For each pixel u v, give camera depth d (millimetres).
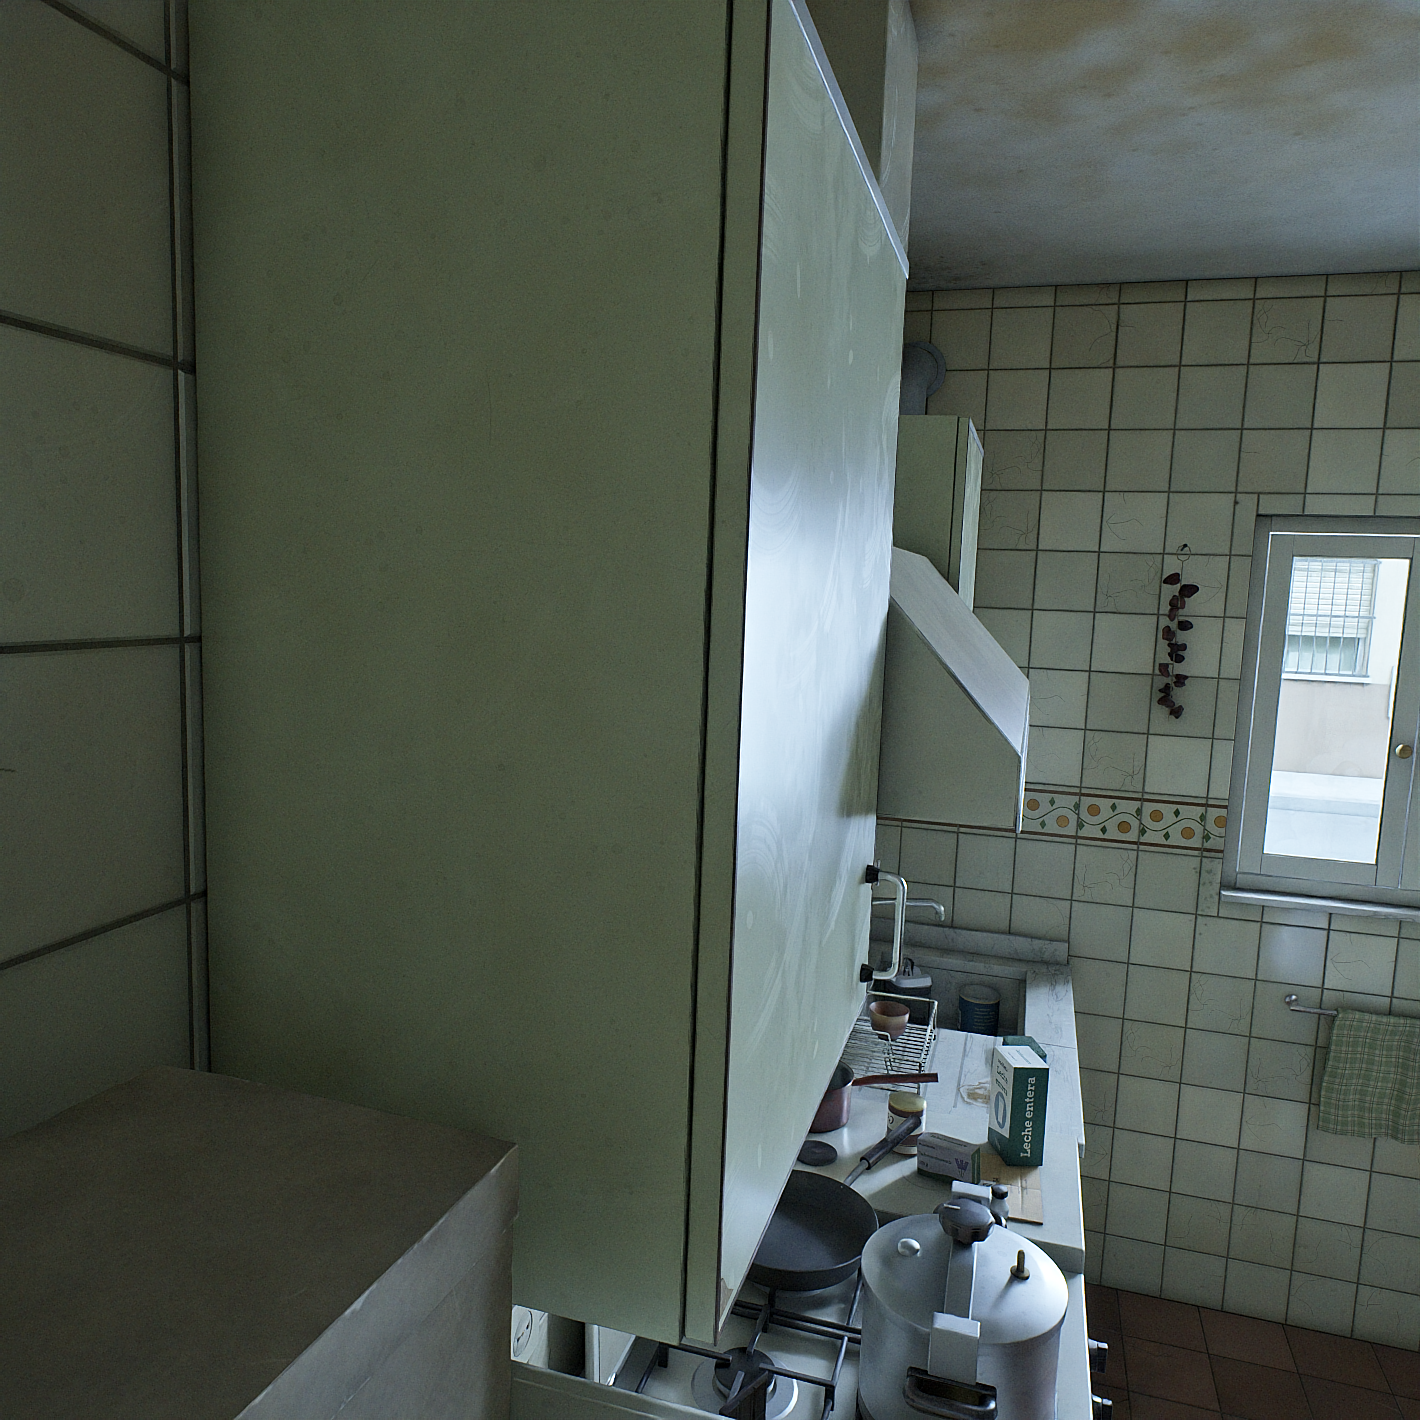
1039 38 1475
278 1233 397
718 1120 552
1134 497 2652
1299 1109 2691
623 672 537
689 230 504
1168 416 2611
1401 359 2457
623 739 541
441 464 555
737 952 552
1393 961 2593
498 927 574
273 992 622
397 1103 605
